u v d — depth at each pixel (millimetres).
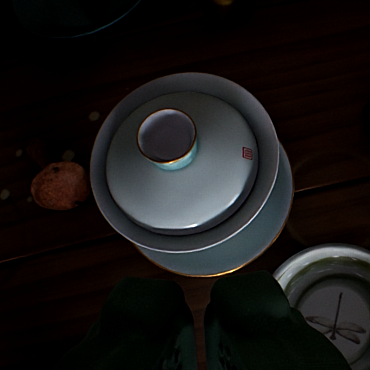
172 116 195
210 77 225
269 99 302
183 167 200
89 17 298
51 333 258
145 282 89
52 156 269
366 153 300
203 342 266
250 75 304
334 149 299
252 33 311
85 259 269
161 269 273
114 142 208
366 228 290
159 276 272
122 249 273
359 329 268
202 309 270
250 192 222
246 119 228
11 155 277
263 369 79
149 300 85
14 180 274
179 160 194
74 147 283
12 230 268
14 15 299
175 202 202
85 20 297
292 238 284
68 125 285
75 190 259
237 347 84
